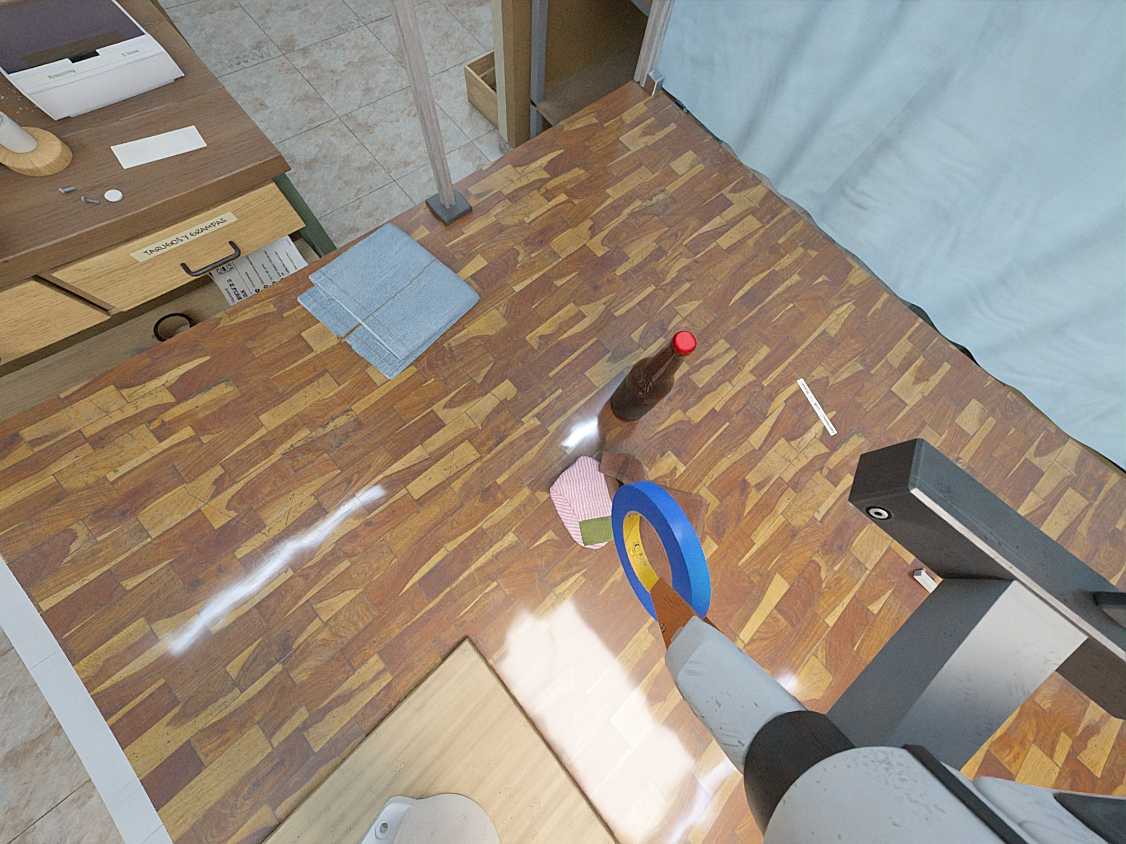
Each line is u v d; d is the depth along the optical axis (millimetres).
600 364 647
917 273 712
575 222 724
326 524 533
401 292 634
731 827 489
